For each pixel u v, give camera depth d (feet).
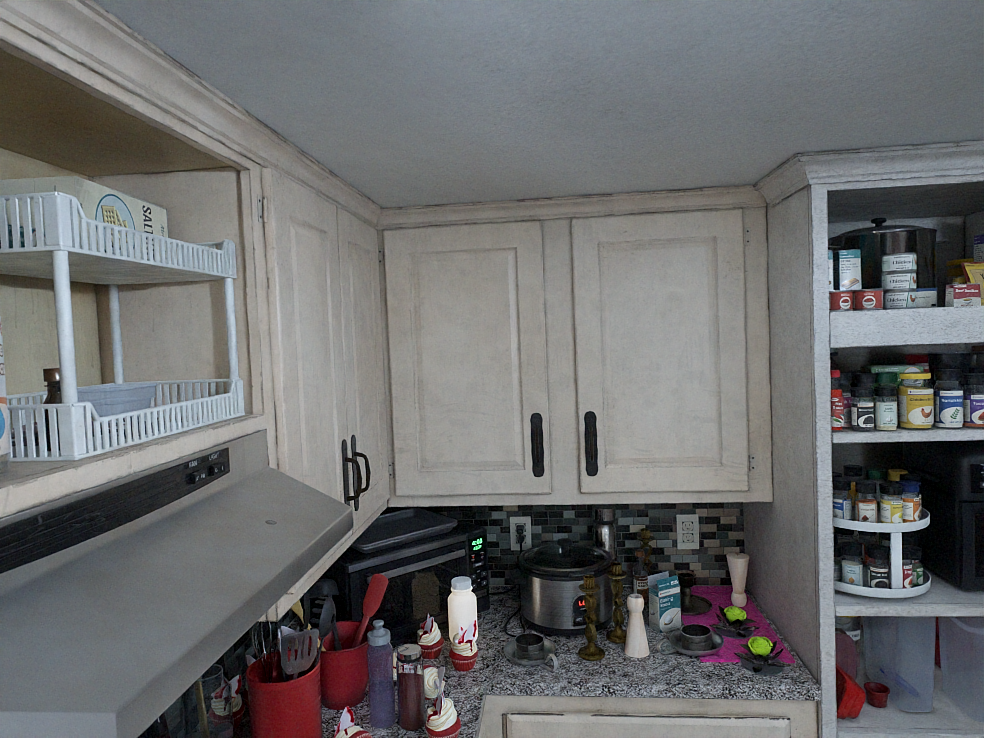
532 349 6.279
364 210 5.934
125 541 2.541
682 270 6.103
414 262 6.371
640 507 7.320
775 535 6.158
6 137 3.179
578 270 6.199
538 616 6.231
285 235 4.135
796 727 5.287
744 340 6.073
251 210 3.840
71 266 2.976
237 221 3.886
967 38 2.991
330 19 2.570
